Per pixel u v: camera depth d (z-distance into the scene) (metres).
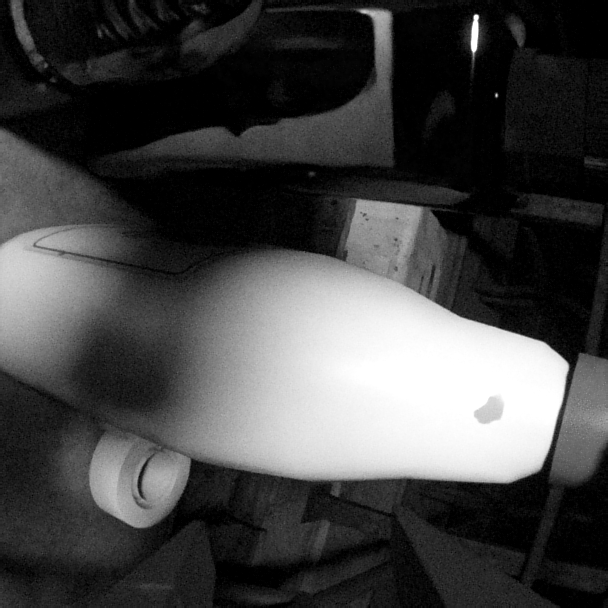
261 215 1.453
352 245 1.702
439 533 0.067
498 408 0.142
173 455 0.303
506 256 4.205
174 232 0.227
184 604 0.063
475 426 0.143
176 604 0.061
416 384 0.146
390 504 2.621
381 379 0.146
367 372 0.146
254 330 0.151
